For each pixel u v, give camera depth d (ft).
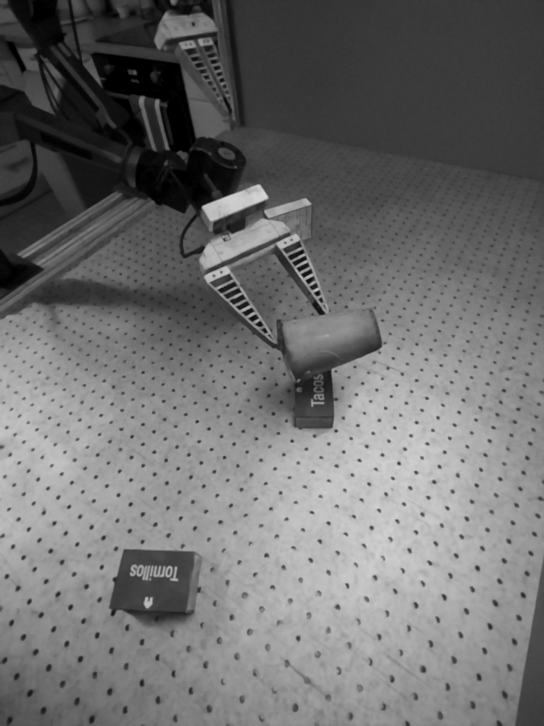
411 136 3.383
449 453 1.700
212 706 1.228
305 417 1.742
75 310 2.502
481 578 1.393
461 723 1.161
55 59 2.625
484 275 2.420
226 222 1.562
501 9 2.522
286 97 3.768
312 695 1.226
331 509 1.586
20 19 2.436
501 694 1.223
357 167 3.456
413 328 2.183
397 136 3.448
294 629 1.339
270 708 1.214
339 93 3.464
